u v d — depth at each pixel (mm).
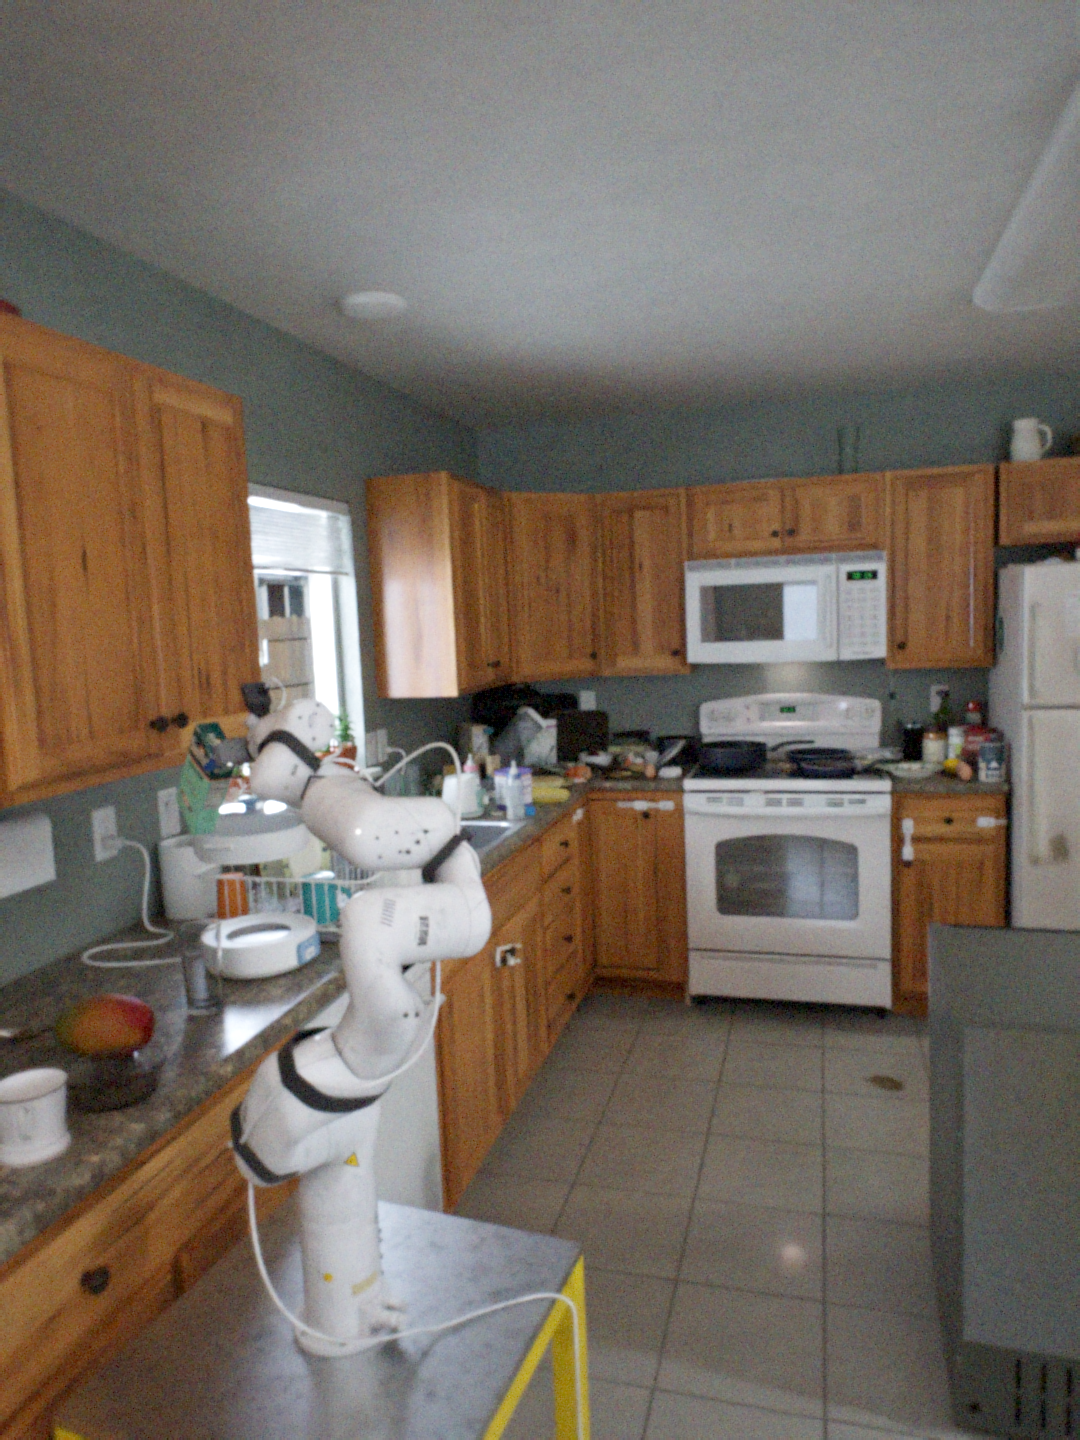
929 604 3769
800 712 4161
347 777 1201
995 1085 1757
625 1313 2209
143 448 1793
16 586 1504
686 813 3763
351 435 3300
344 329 2891
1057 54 1583
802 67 1590
